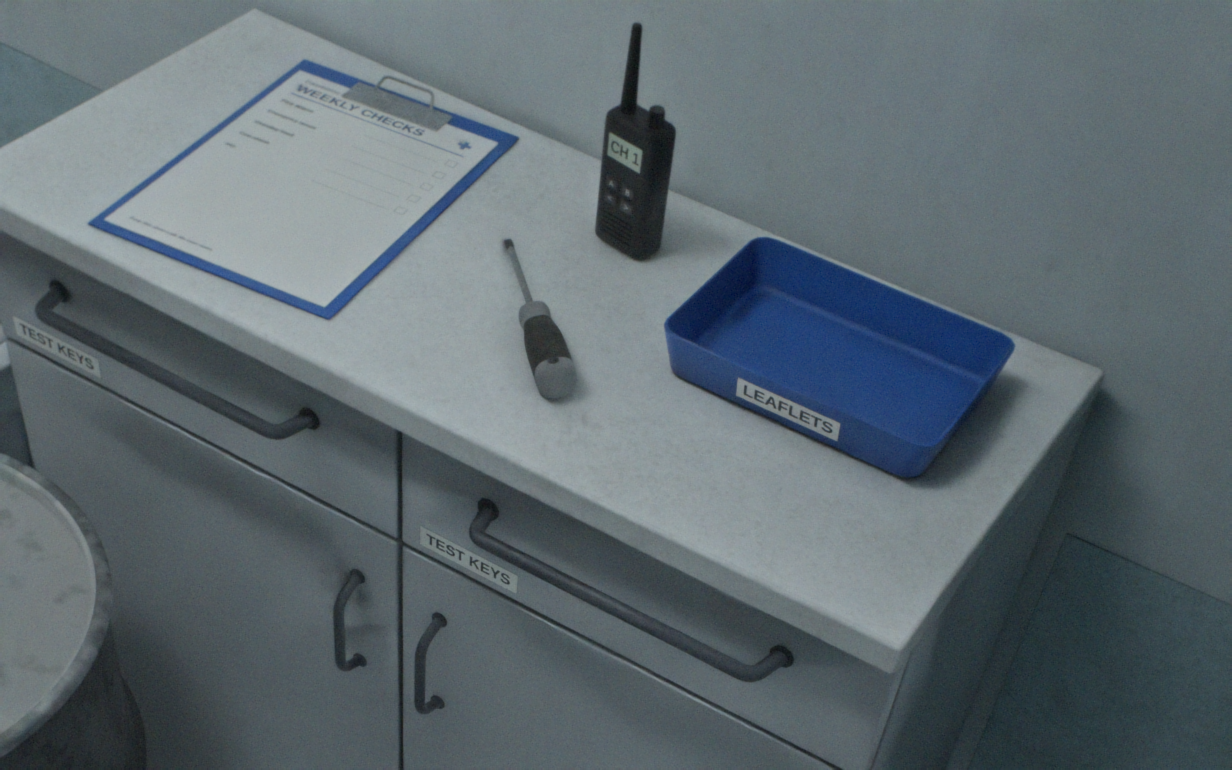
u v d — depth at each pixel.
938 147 1.362
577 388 1.312
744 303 1.401
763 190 1.475
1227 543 1.449
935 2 1.291
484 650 1.455
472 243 1.426
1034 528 1.473
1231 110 1.226
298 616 1.581
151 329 1.422
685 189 1.518
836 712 1.262
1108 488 1.477
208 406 1.379
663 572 1.267
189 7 1.710
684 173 1.508
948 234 1.405
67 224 1.385
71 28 1.822
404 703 1.578
